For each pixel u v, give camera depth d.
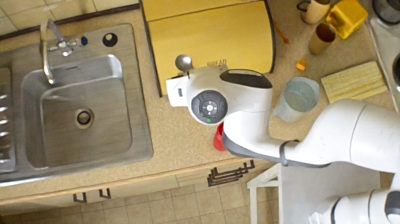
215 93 0.711
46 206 1.625
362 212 0.828
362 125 0.581
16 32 1.230
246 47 1.129
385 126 0.560
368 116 0.582
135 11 1.292
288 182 1.240
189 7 1.097
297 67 1.258
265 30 1.120
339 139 0.607
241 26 1.107
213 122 0.729
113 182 1.129
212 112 0.721
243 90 0.741
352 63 1.277
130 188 1.498
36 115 1.284
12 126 1.163
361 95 1.235
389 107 1.239
